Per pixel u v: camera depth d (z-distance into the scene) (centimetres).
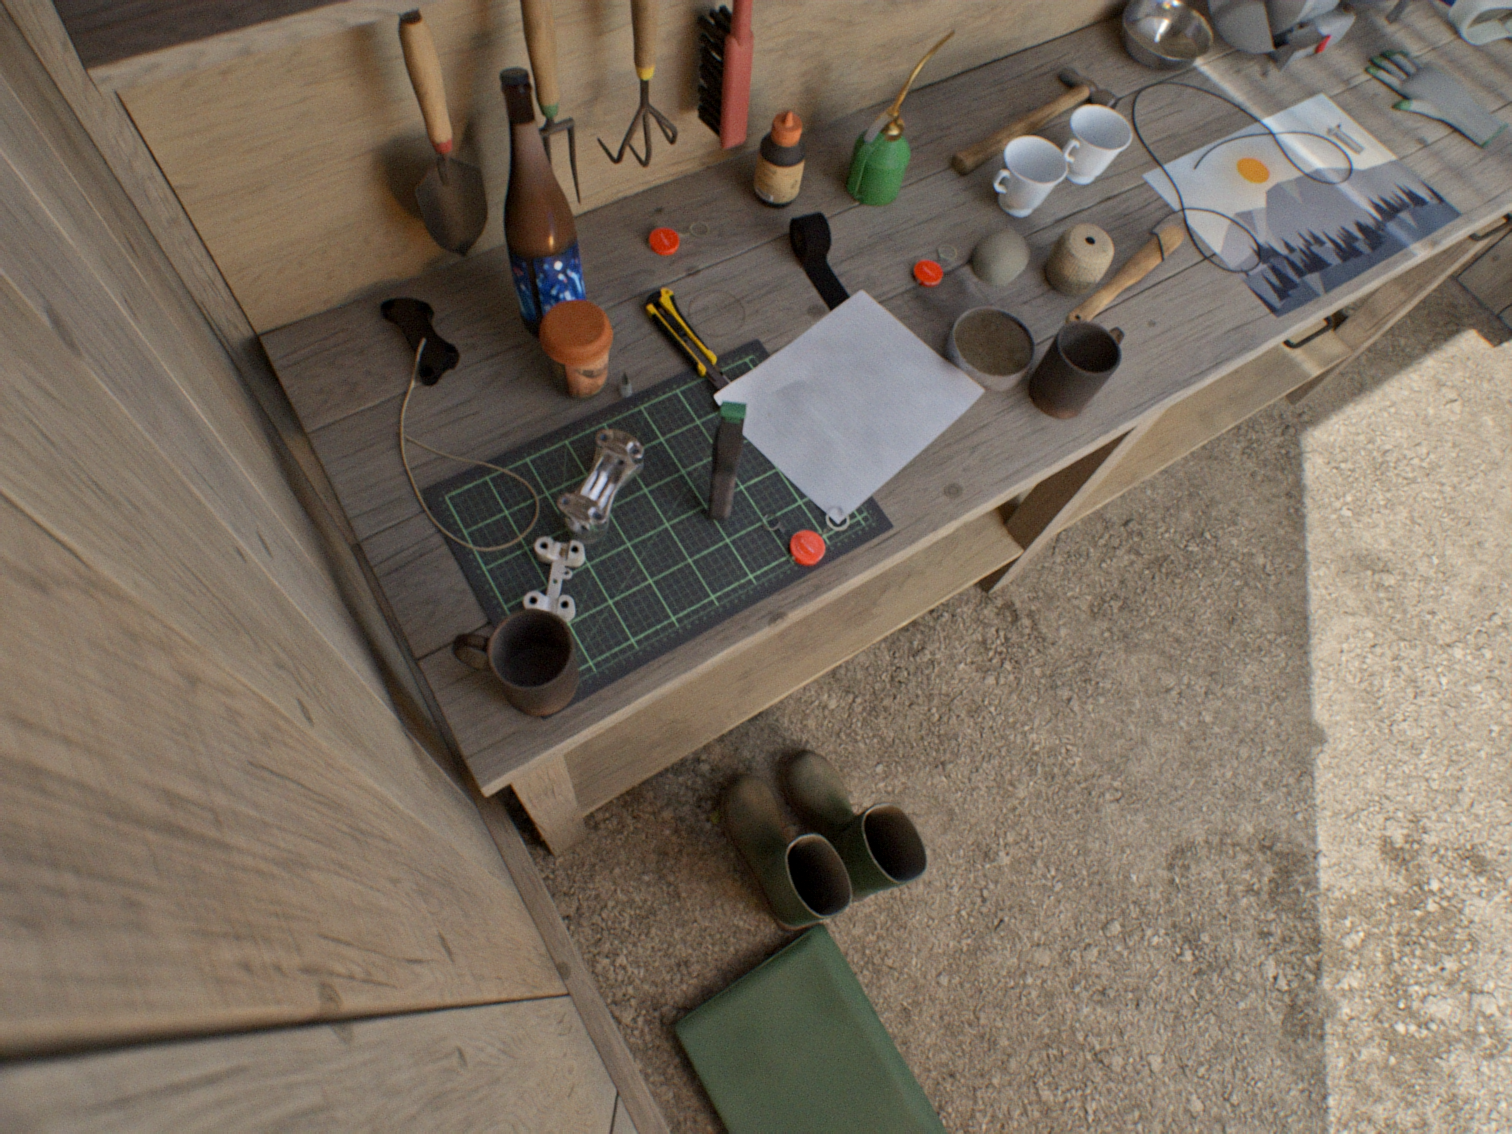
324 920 33.7
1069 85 146.7
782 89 126.8
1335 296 133.8
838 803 174.4
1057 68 148.9
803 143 123.3
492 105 103.4
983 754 189.6
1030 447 116.5
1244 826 188.9
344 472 104.9
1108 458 152.8
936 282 125.5
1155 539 216.2
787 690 167.9
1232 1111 166.0
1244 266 134.2
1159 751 193.9
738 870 174.8
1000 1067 165.0
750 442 112.0
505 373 112.8
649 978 165.2
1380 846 190.2
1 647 20.3
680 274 122.3
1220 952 177.7
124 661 27.1
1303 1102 167.9
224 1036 23.9
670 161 126.3
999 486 113.6
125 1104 16.4
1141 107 147.1
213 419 71.1
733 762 183.5
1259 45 147.2
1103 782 189.8
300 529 93.6
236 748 33.7
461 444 108.0
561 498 100.2
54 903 17.3
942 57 140.2
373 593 157.2
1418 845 191.2
